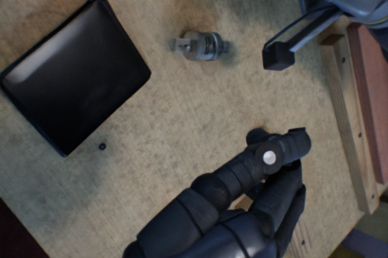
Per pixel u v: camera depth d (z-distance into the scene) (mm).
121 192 440
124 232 453
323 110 613
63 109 370
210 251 201
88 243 430
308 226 653
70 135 379
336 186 675
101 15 372
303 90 577
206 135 492
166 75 442
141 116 435
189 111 470
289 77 554
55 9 362
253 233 209
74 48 364
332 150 647
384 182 725
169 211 210
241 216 214
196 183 219
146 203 462
